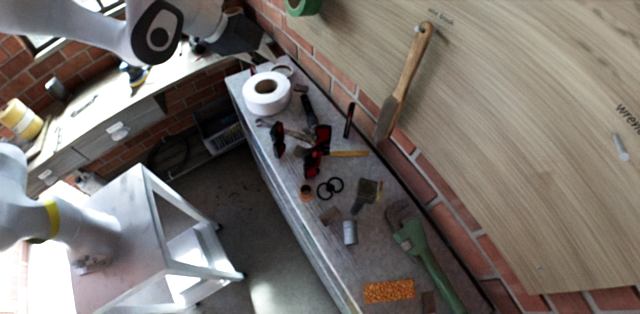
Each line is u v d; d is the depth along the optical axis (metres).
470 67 0.244
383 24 0.343
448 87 0.293
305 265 1.228
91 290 0.404
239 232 1.318
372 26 0.368
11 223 0.187
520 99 0.199
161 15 0.264
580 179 0.156
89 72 0.807
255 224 1.349
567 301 0.209
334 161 0.590
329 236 0.489
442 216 0.471
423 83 0.334
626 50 0.080
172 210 1.370
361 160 0.593
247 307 1.091
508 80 0.204
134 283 0.434
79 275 0.418
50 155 0.566
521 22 0.157
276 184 0.827
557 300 0.227
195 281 0.876
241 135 1.390
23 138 0.547
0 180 0.190
